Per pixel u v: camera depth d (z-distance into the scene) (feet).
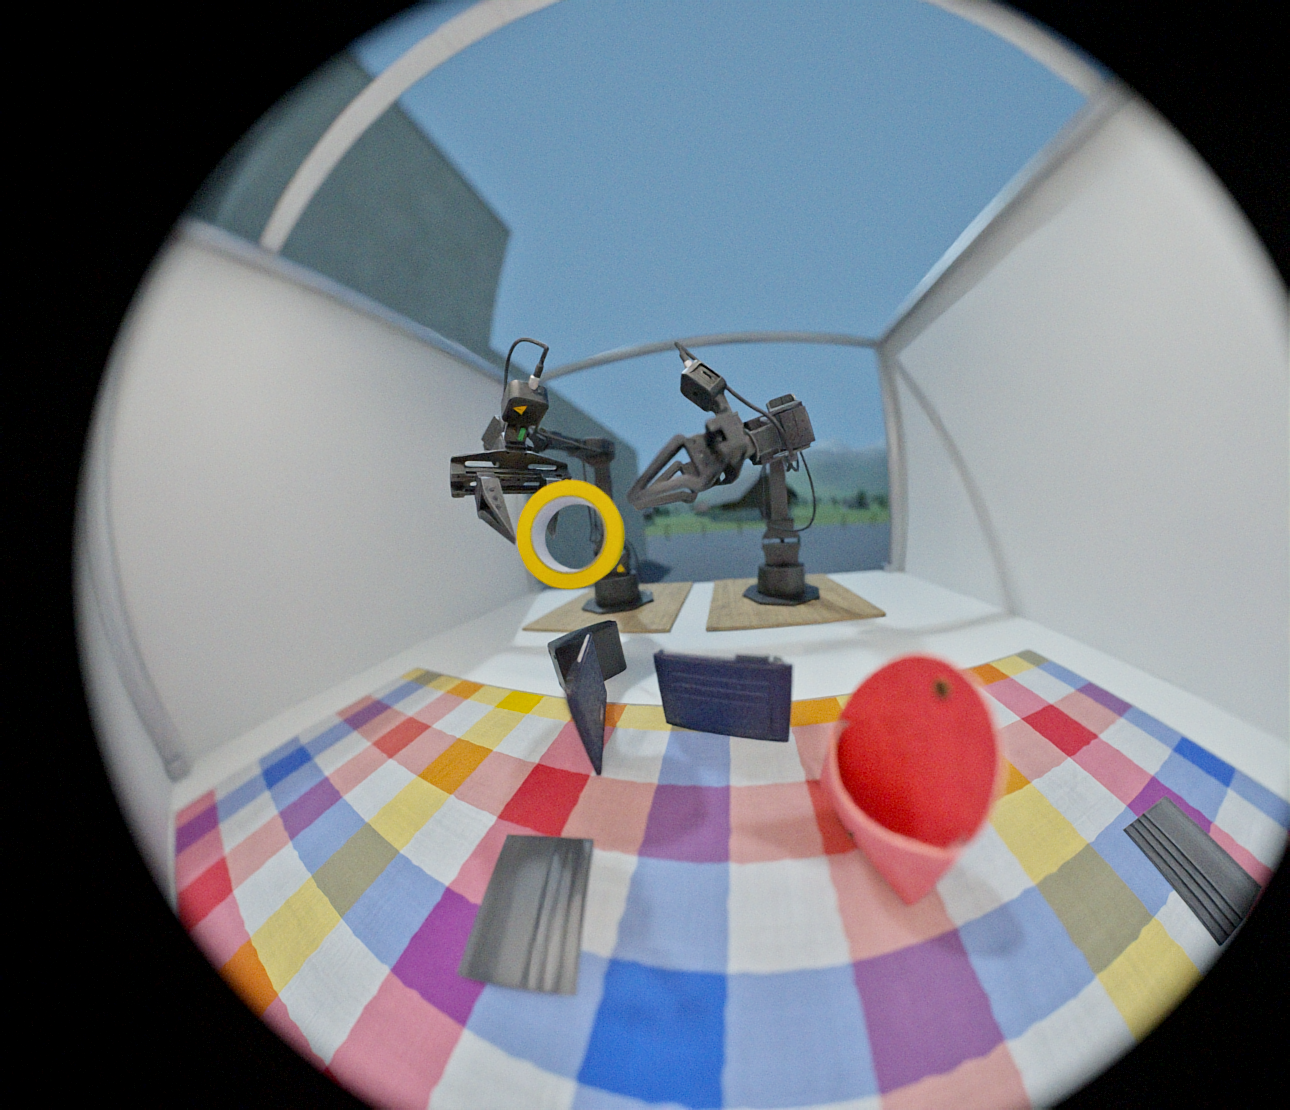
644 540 26.071
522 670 1.206
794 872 0.340
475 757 0.599
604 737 0.779
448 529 1.836
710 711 0.755
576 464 13.473
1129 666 0.394
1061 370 0.586
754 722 0.716
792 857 0.374
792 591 2.016
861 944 0.172
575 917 0.237
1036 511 0.992
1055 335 0.528
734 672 0.708
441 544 1.760
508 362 0.734
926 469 2.032
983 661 0.874
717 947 0.210
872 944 0.166
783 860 0.371
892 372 2.164
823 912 0.248
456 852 0.290
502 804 0.462
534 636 1.669
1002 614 1.244
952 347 1.304
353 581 0.959
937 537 2.009
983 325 0.955
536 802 0.495
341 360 0.600
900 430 2.307
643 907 0.281
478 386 1.967
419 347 1.178
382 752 0.473
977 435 1.356
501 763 0.602
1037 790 0.288
